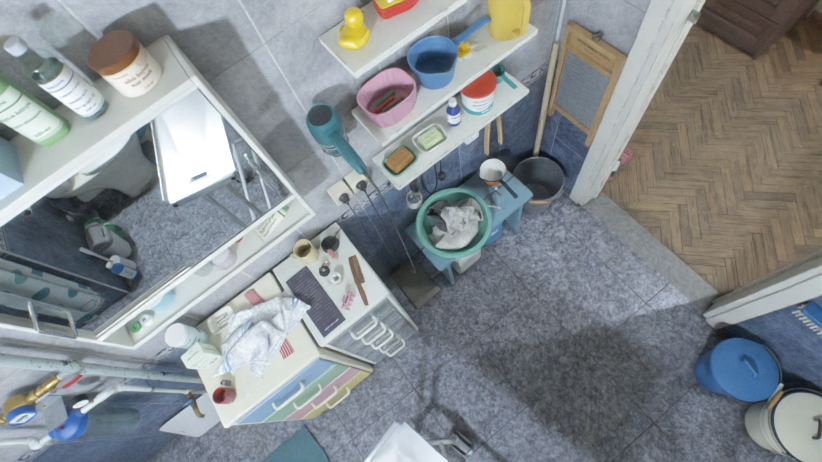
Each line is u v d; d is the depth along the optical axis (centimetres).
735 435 183.3
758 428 172.8
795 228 212.8
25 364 108.7
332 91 115.5
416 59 122.9
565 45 161.6
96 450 181.1
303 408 184.7
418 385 215.9
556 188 230.8
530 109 200.7
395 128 119.5
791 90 242.9
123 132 71.9
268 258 155.8
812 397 161.6
